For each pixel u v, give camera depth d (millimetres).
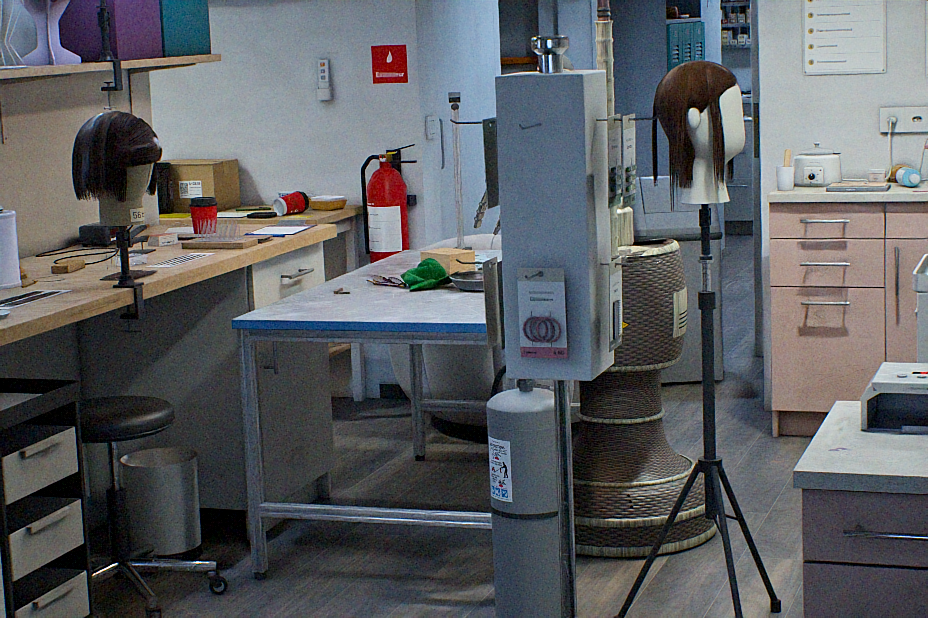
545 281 2922
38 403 4239
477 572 5006
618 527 5064
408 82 7089
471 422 6539
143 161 4396
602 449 5190
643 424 5179
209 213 5432
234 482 5370
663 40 9268
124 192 4423
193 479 5216
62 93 5367
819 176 6373
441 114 7433
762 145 6669
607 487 5108
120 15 5171
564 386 3037
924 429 3226
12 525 4533
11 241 4564
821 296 6259
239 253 5072
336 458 6376
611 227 4982
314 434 5681
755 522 5373
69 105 5404
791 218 6248
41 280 4691
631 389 5155
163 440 5427
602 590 4805
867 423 3275
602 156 2993
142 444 5454
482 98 7930
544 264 2945
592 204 2937
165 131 7481
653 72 9313
